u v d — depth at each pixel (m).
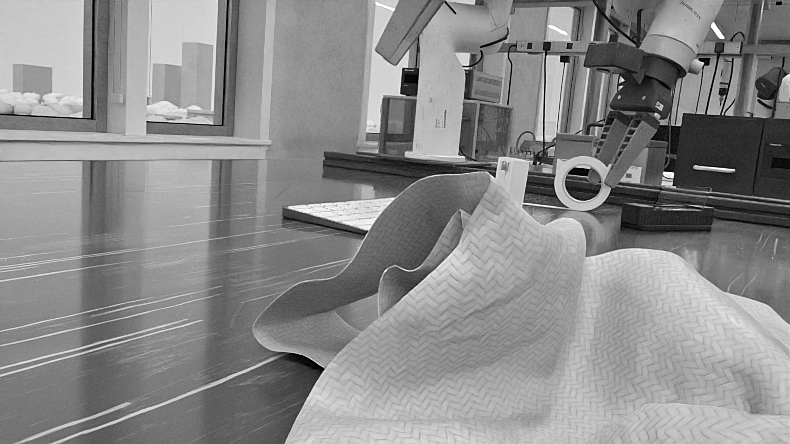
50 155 2.356
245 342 0.300
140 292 0.365
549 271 0.218
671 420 0.164
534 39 6.119
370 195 0.921
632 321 0.252
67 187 0.753
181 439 0.208
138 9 2.631
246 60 3.240
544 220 0.807
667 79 0.904
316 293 0.284
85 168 0.966
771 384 0.203
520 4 3.290
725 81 2.966
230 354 0.284
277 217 0.662
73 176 0.860
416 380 0.231
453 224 0.225
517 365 0.246
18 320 0.304
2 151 2.214
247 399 0.241
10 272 0.383
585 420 0.236
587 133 2.132
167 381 0.251
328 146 3.733
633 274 0.268
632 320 0.252
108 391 0.238
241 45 3.250
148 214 0.618
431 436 0.197
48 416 0.216
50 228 0.517
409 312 0.215
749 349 0.213
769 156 1.858
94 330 0.299
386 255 0.266
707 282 0.252
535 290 0.219
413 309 0.215
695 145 1.960
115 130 2.700
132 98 2.668
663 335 0.237
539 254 0.211
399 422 0.204
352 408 0.224
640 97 0.907
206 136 3.125
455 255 0.211
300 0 3.357
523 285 0.215
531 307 0.223
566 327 0.243
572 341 0.266
